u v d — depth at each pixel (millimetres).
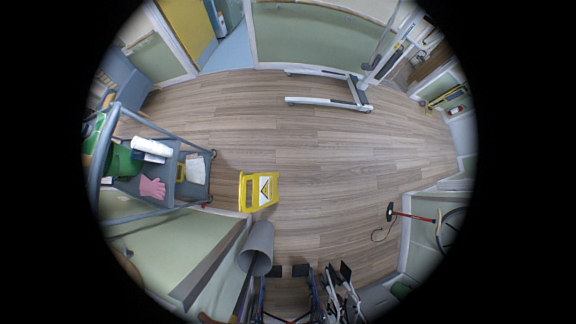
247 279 278
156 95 1343
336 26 768
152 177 460
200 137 1118
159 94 1346
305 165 1059
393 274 607
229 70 1432
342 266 626
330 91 1336
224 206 928
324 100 1124
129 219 192
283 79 1369
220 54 1593
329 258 783
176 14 610
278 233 872
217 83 1352
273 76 1383
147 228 308
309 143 1121
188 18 795
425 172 1029
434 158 1100
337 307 339
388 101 1372
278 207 945
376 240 809
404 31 380
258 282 694
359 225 878
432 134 1251
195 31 1016
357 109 1169
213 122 1172
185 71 1241
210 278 220
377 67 784
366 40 825
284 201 962
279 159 1071
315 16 707
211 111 1215
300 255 803
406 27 350
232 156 1068
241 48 1635
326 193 984
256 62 1299
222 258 333
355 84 1164
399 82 1598
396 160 1083
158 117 1202
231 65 1471
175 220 502
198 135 1125
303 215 925
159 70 1063
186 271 188
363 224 878
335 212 929
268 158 1071
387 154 1105
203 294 160
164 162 490
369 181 1012
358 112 1259
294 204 955
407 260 582
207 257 286
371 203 942
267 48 1111
